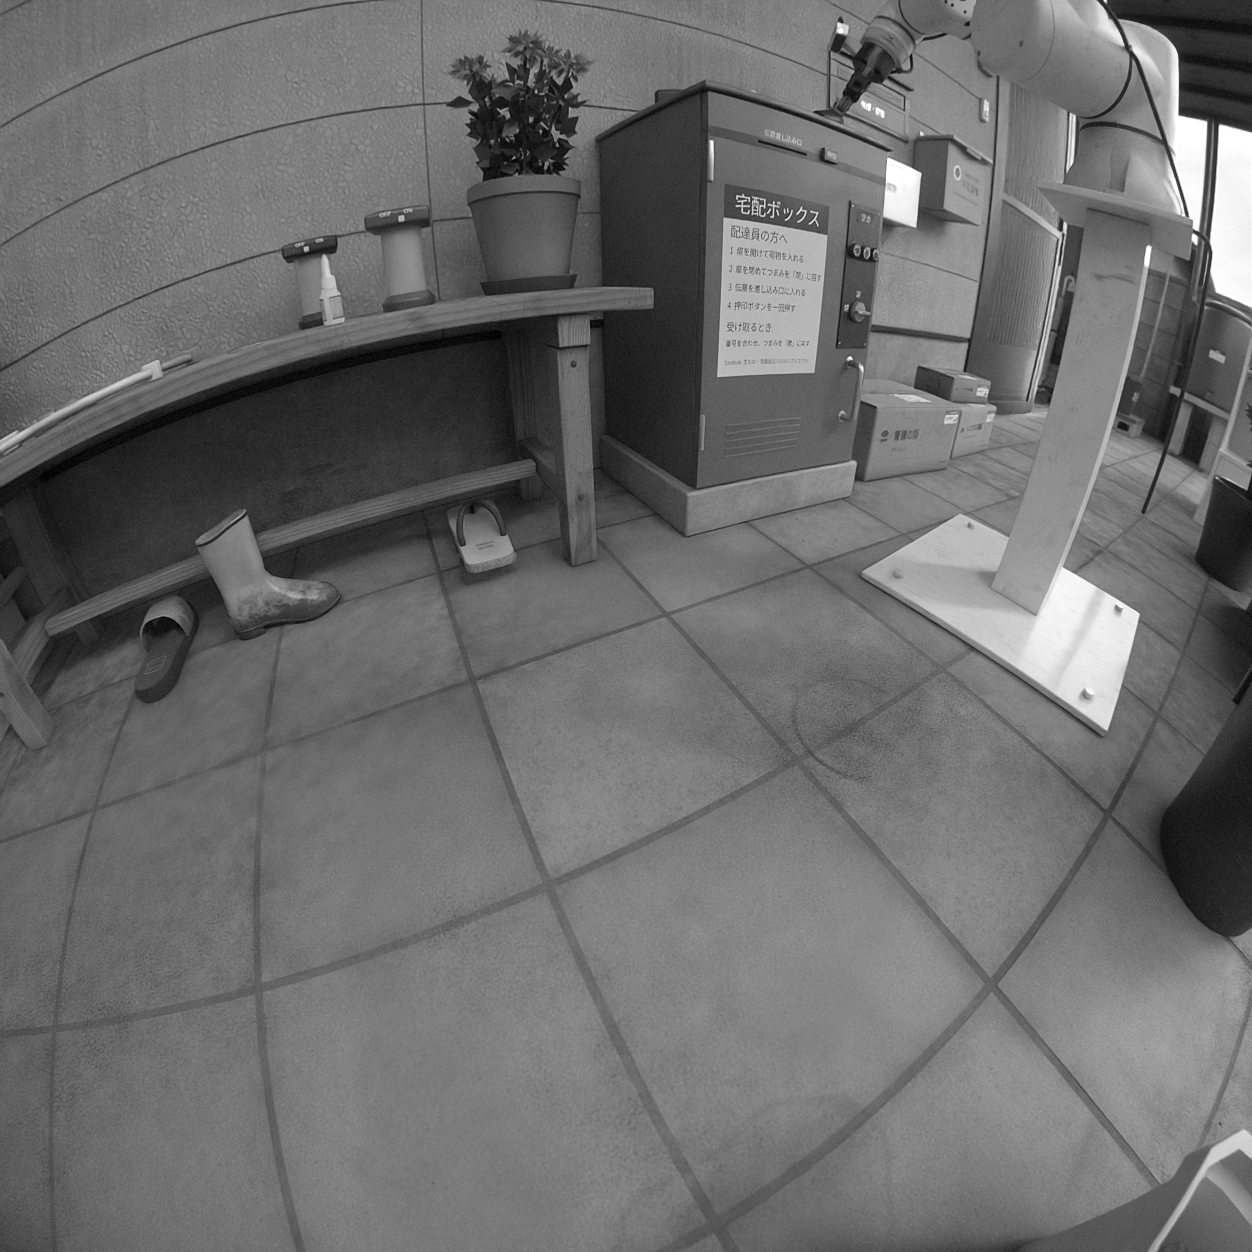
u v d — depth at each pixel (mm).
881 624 732
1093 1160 180
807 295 783
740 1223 217
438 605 780
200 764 510
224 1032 284
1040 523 672
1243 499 742
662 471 977
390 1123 261
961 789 492
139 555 771
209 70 396
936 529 968
